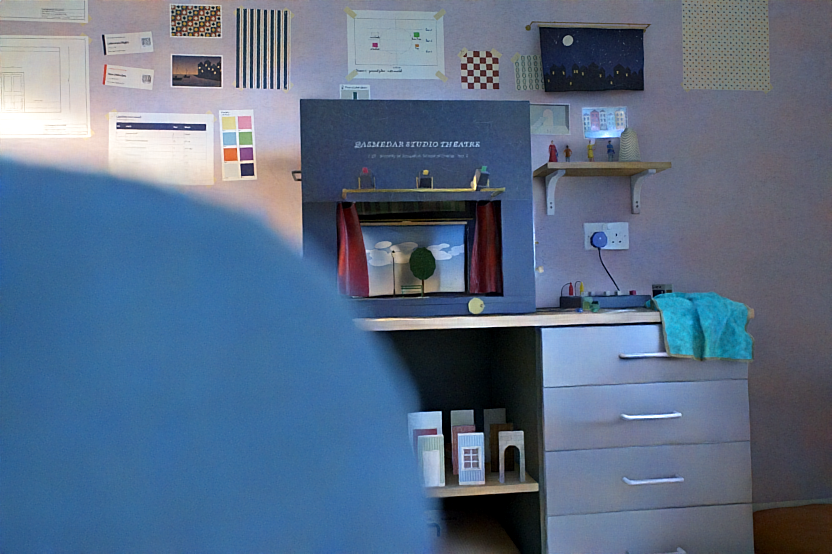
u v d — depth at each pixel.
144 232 0.085
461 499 1.973
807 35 2.175
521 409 1.672
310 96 1.986
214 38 1.959
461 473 1.547
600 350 1.542
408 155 1.582
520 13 2.067
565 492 1.523
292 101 1.980
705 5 2.136
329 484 0.113
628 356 1.515
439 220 1.966
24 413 0.069
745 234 2.132
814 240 2.158
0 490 0.066
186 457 0.086
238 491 0.094
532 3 2.072
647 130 2.104
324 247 1.554
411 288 1.738
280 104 1.976
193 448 0.087
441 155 1.591
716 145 2.129
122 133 1.921
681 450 1.557
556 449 1.524
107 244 0.080
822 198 2.165
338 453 0.116
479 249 1.660
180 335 0.088
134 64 1.931
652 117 2.107
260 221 0.115
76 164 0.088
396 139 1.580
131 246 0.083
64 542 0.071
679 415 1.525
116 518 0.077
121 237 0.082
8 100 1.888
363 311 1.560
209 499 0.089
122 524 0.077
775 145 2.152
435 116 1.592
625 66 2.049
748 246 2.132
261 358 0.100
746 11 2.150
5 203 0.072
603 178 2.083
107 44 1.922
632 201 2.083
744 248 2.130
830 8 2.187
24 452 0.069
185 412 0.087
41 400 0.071
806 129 2.166
